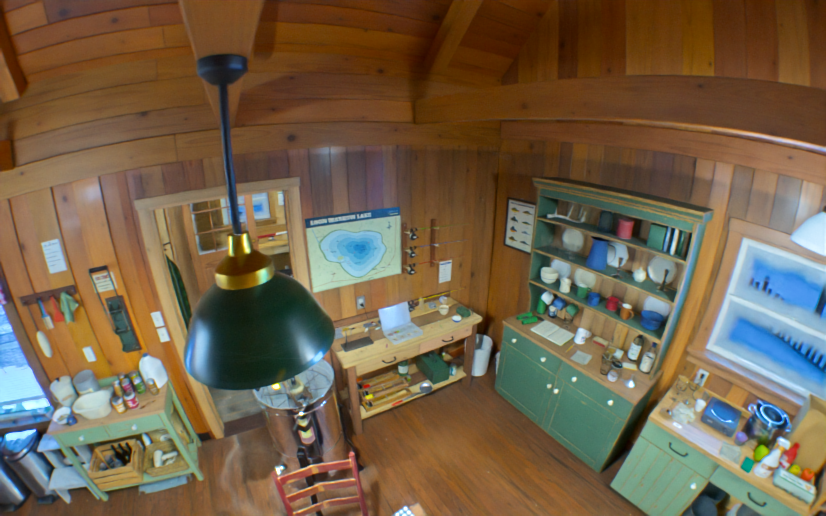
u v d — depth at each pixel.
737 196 1.391
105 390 1.611
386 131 2.389
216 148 1.816
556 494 1.997
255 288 0.529
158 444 1.990
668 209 1.569
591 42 1.953
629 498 1.757
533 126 2.616
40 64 0.977
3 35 0.649
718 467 1.216
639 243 1.870
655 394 2.044
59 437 1.309
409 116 2.474
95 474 1.498
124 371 1.879
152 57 1.420
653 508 1.580
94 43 1.121
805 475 0.815
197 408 2.265
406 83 2.364
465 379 3.150
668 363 1.941
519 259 3.130
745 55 1.105
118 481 1.612
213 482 2.003
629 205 1.803
